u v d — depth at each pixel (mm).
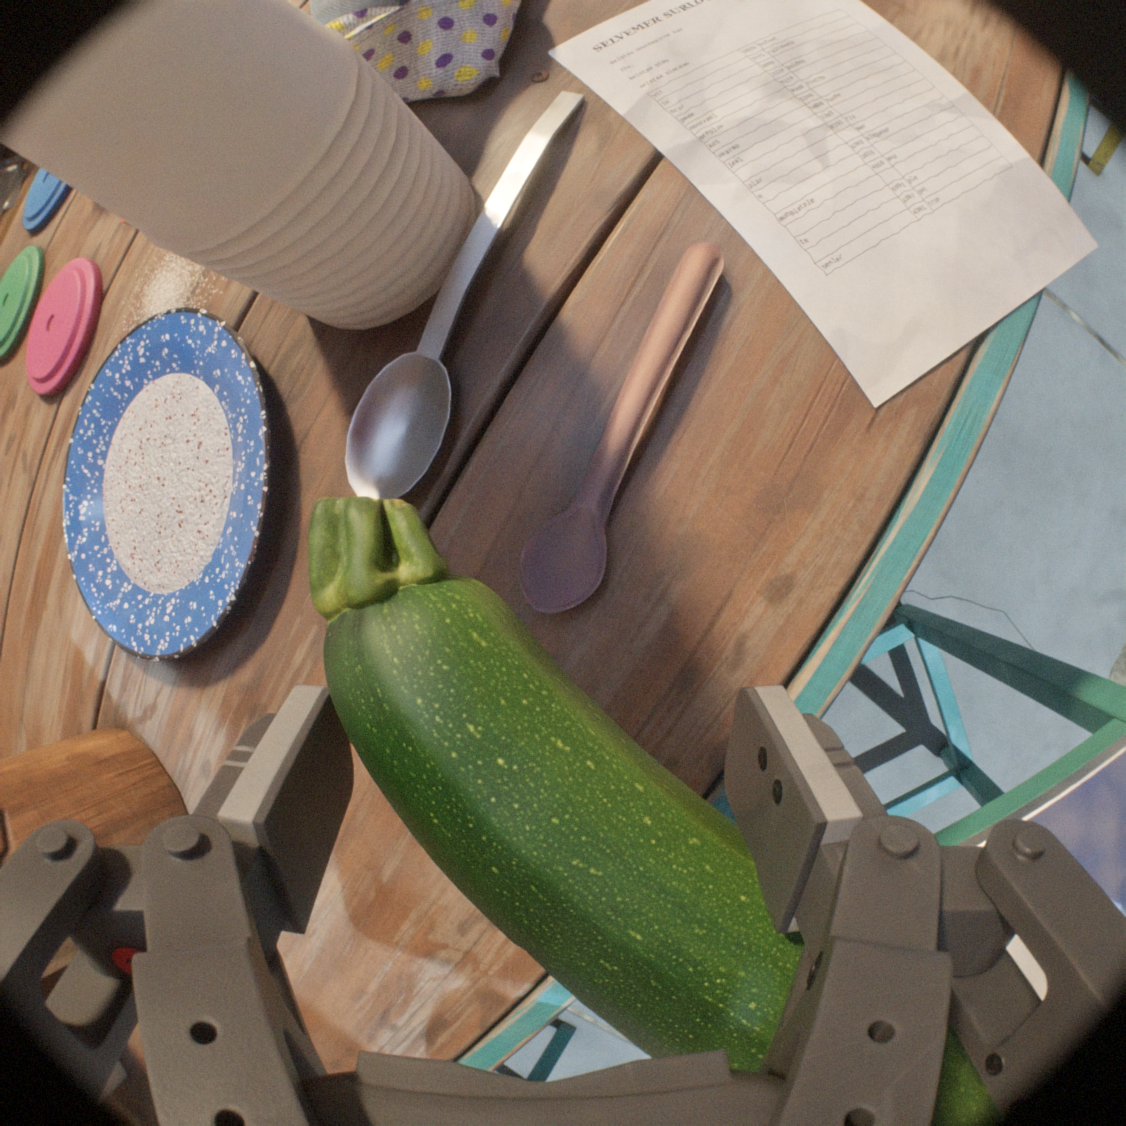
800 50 192
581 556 222
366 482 239
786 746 85
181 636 260
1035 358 912
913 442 195
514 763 85
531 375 228
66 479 283
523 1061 1223
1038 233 173
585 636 227
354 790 253
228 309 265
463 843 85
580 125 219
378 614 91
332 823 93
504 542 233
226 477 260
